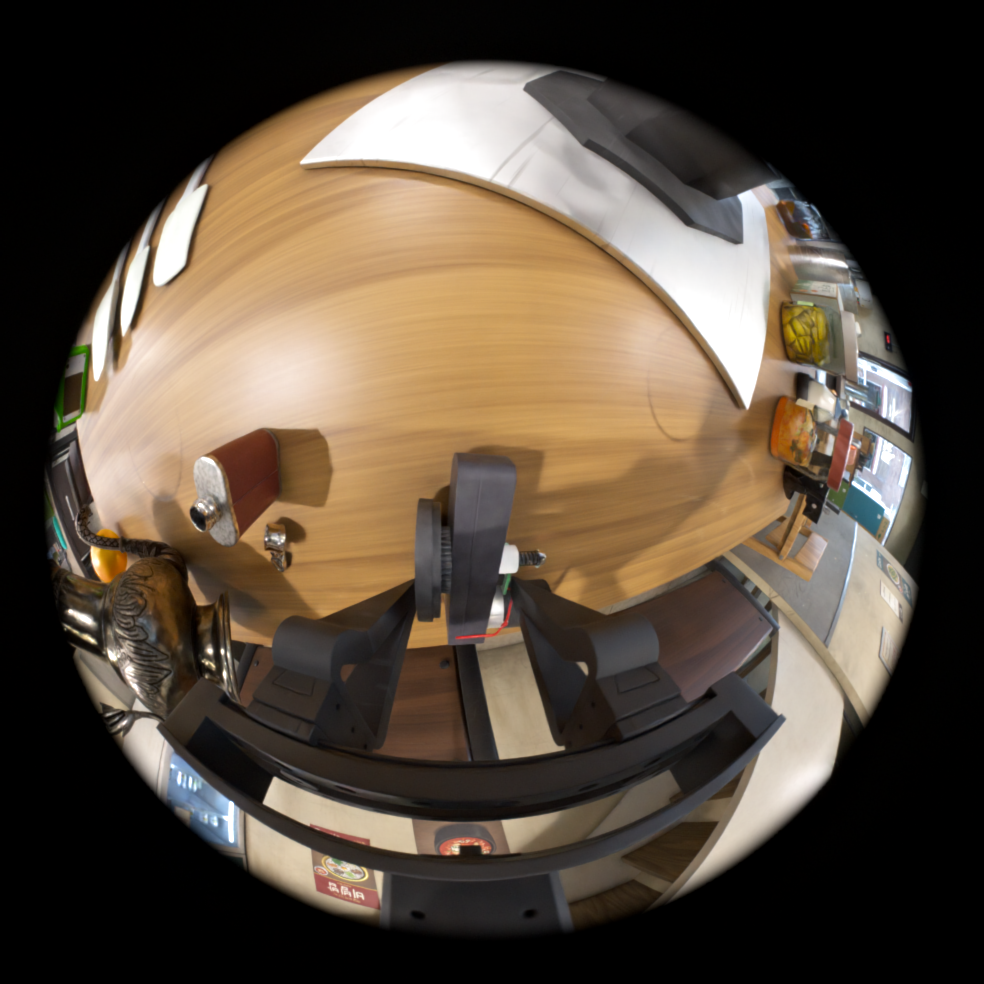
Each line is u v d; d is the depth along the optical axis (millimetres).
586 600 194
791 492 203
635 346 106
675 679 198
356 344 87
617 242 69
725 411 135
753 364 108
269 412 90
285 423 95
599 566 176
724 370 110
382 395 100
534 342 100
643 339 104
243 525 74
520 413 115
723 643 218
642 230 63
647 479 147
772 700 199
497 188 54
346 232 58
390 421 106
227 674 74
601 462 135
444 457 119
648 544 178
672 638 253
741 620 240
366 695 65
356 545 132
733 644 210
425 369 99
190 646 63
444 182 51
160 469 74
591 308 95
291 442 99
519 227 70
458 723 178
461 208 62
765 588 492
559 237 74
